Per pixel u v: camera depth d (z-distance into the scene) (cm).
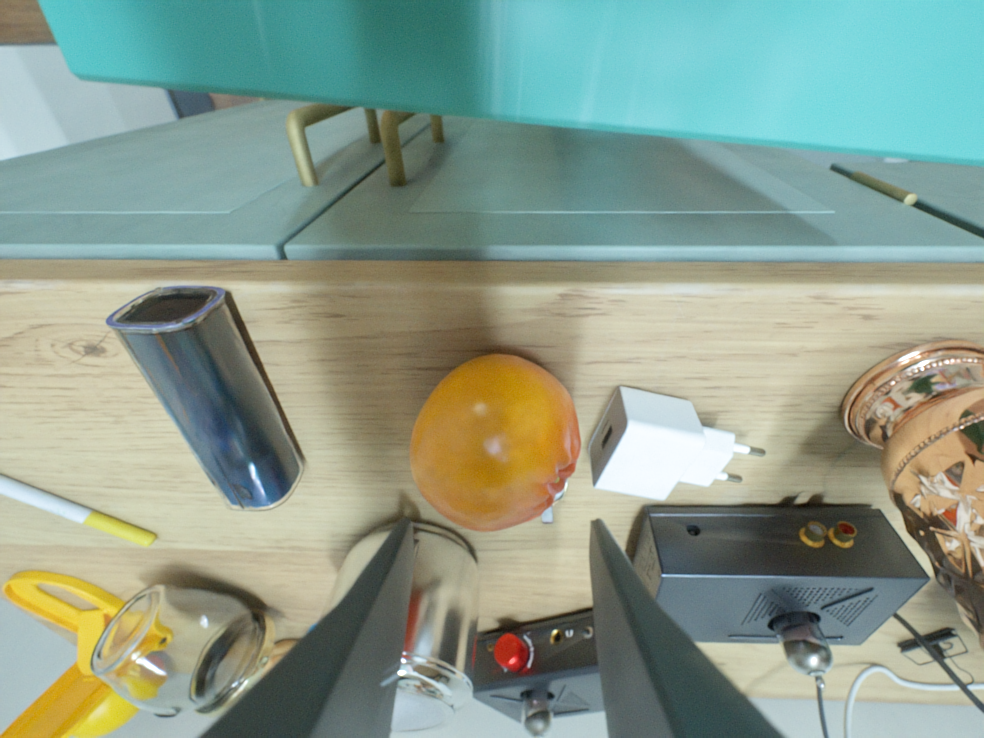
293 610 34.4
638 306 16.9
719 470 19.3
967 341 17.1
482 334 17.9
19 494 24.8
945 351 17.0
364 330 18.0
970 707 42.3
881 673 37.8
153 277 17.4
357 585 8.5
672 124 9.6
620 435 17.9
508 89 9.3
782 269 17.3
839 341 17.5
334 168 30.3
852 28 8.5
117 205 23.7
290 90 9.5
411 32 8.8
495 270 17.6
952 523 13.7
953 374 16.6
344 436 21.9
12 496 24.7
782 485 23.0
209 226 21.0
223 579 31.6
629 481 19.1
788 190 24.5
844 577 20.5
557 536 26.7
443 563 24.2
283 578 31.2
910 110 9.3
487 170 29.1
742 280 16.6
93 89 59.3
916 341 17.4
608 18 8.6
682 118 9.5
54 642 47.8
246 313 17.7
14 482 24.9
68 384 20.4
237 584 32.0
